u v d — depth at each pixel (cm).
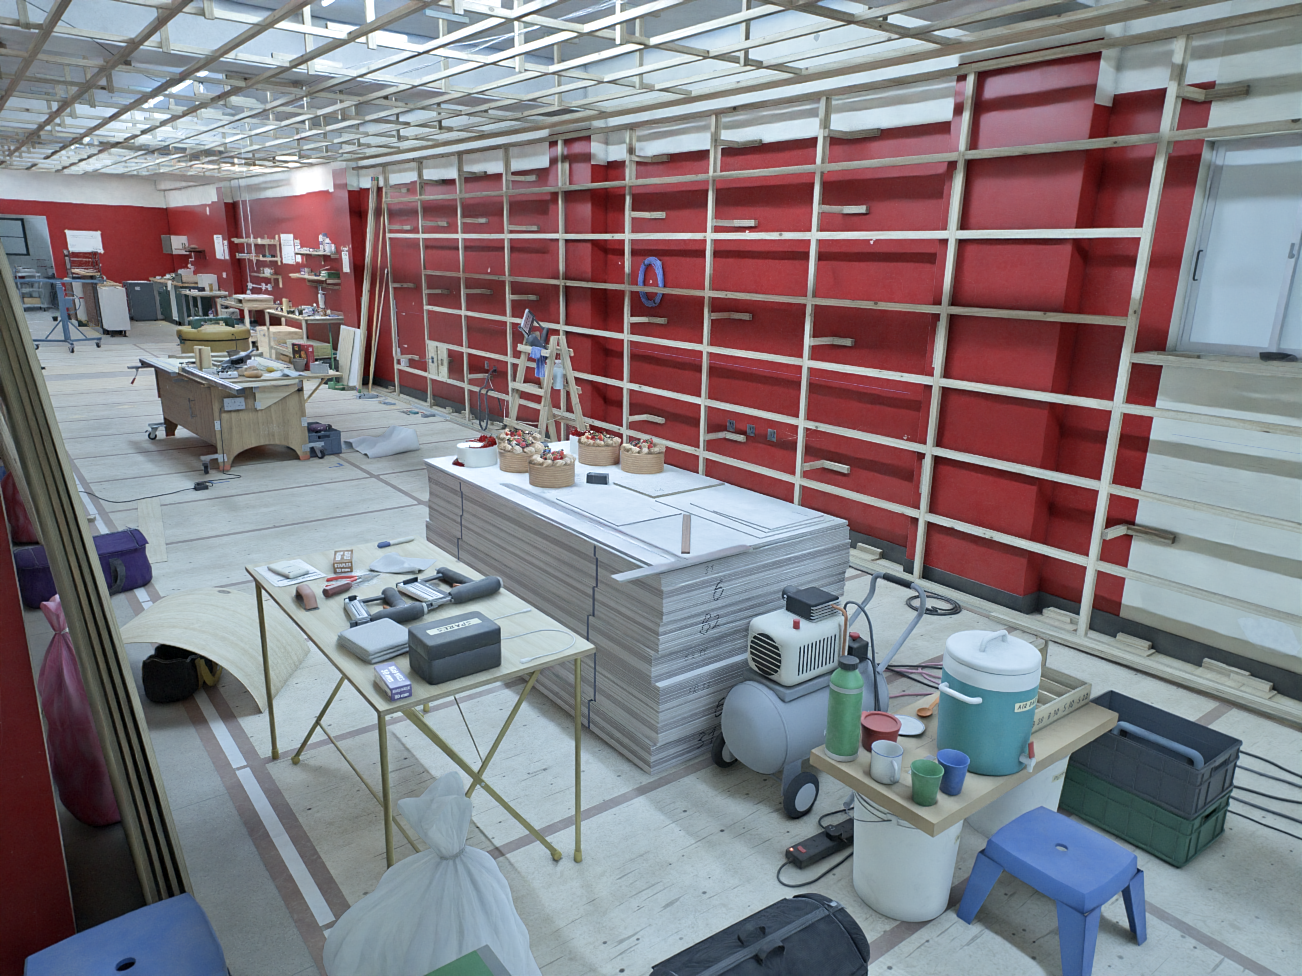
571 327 727.0
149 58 530.8
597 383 730.2
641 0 496.7
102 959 161.9
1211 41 362.6
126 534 462.3
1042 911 248.4
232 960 226.6
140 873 219.8
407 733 330.4
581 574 326.8
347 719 339.5
